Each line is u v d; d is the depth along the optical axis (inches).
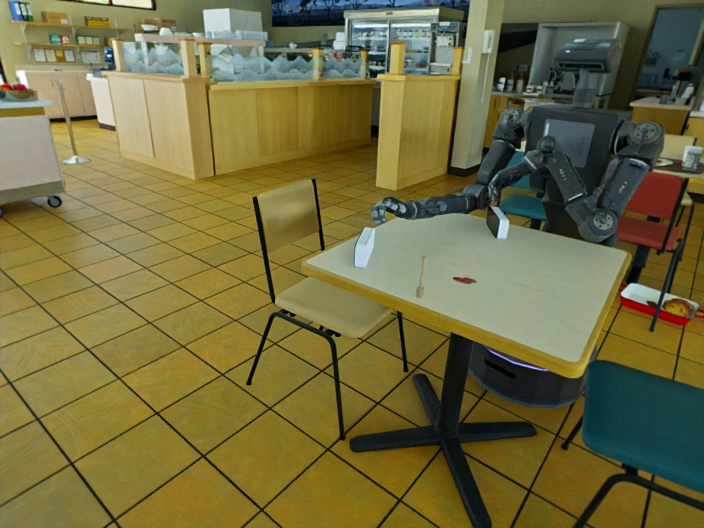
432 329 91.17
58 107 328.48
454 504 55.31
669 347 87.49
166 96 187.54
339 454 61.87
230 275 110.96
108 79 215.25
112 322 90.29
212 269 113.58
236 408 69.40
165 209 155.51
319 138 246.17
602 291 45.46
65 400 69.95
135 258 118.33
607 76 252.50
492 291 44.83
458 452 60.56
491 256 52.83
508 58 332.50
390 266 49.54
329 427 66.36
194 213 152.47
